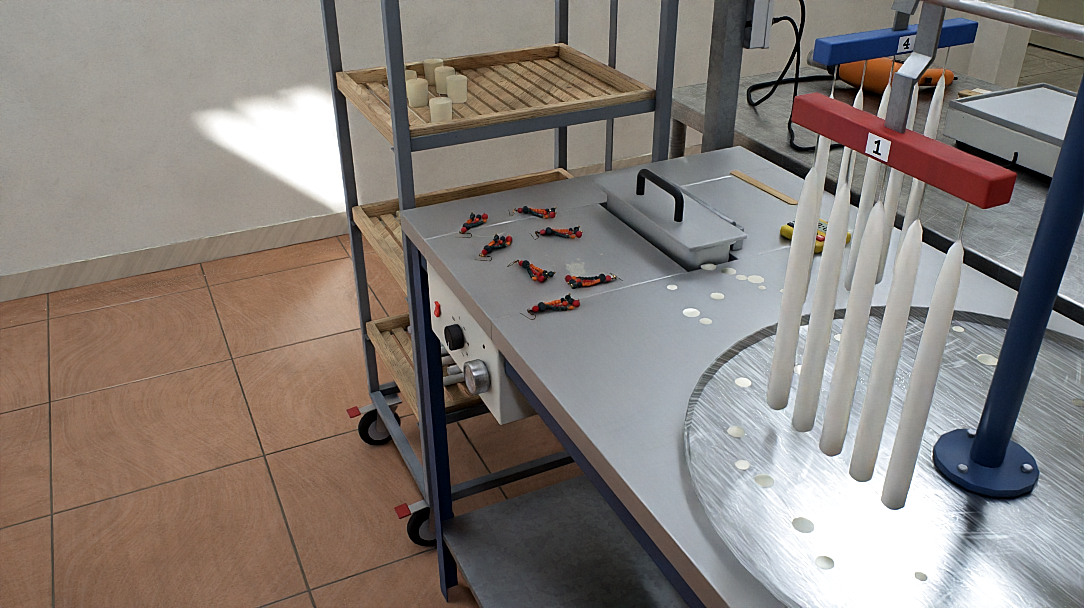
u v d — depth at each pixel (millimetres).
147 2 2550
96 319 2651
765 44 1522
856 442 686
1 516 1946
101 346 2525
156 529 1909
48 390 2347
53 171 2646
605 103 1563
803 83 1901
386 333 1991
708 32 3400
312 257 2981
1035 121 1472
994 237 1268
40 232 2707
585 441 903
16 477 2055
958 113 1549
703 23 3372
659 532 796
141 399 2308
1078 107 673
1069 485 824
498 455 2109
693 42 3391
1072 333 1051
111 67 2586
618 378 980
